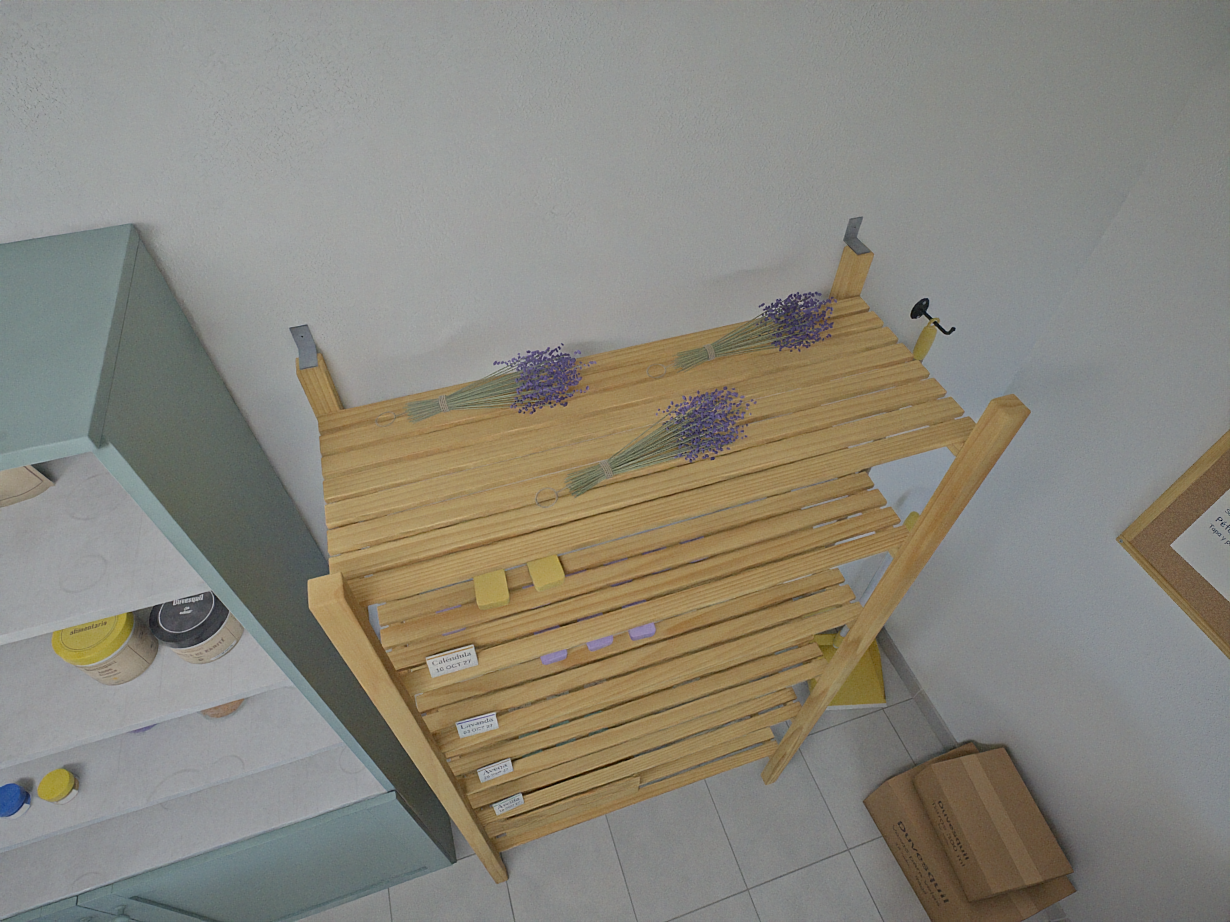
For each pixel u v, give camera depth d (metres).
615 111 0.865
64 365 0.619
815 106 0.947
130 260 0.740
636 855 2.065
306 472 1.155
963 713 2.135
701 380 1.044
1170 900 1.566
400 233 0.896
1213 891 1.457
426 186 0.861
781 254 1.127
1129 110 1.132
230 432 0.933
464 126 0.822
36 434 0.566
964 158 1.098
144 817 1.398
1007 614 1.850
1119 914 1.721
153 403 0.709
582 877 2.029
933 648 2.205
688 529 1.203
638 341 1.171
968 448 0.969
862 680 2.403
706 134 0.927
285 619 0.974
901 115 1.002
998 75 1.003
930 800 1.888
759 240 1.091
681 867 2.044
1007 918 1.762
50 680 1.007
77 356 0.627
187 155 0.753
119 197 0.762
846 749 2.258
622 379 1.046
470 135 0.831
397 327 1.000
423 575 0.830
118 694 0.994
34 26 0.636
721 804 2.154
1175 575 1.361
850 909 1.976
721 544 1.183
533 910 1.977
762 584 1.133
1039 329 1.526
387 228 0.885
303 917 1.892
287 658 0.943
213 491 0.817
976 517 1.877
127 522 0.848
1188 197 1.191
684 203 0.997
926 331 1.322
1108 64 1.050
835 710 2.340
